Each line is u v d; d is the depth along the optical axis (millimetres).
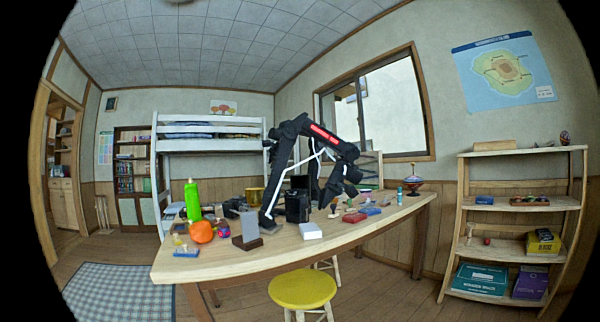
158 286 842
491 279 562
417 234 1253
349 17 1475
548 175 428
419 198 1020
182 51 1590
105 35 570
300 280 720
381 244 1547
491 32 610
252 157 3289
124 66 1275
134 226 1702
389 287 1112
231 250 456
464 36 805
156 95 2197
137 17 702
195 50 1666
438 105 1104
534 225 480
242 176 3155
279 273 511
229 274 363
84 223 879
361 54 1672
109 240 1152
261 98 3413
